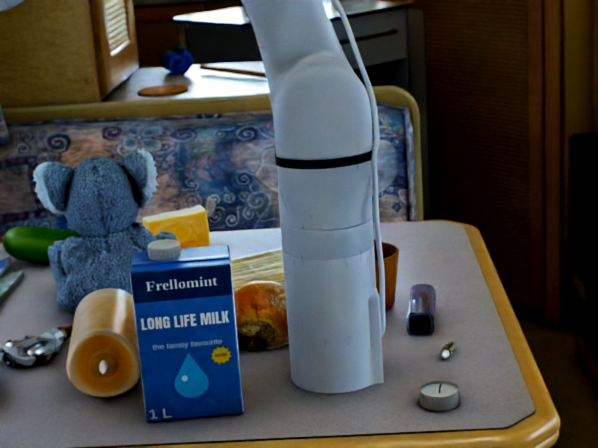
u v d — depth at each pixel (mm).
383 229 1706
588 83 2909
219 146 2091
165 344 1114
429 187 3210
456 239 1637
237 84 2342
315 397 1171
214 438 1098
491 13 3067
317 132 1099
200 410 1137
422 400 1129
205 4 3501
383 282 1174
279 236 1706
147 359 1118
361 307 1161
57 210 1425
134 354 1175
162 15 3507
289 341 1199
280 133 1106
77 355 1181
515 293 3221
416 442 1071
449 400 1119
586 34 2875
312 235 1132
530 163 3068
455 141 3275
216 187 2104
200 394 1132
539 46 2956
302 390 1189
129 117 2180
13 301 1507
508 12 3018
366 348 1176
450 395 1118
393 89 2168
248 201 2114
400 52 3006
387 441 1074
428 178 3204
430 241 1636
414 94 3166
